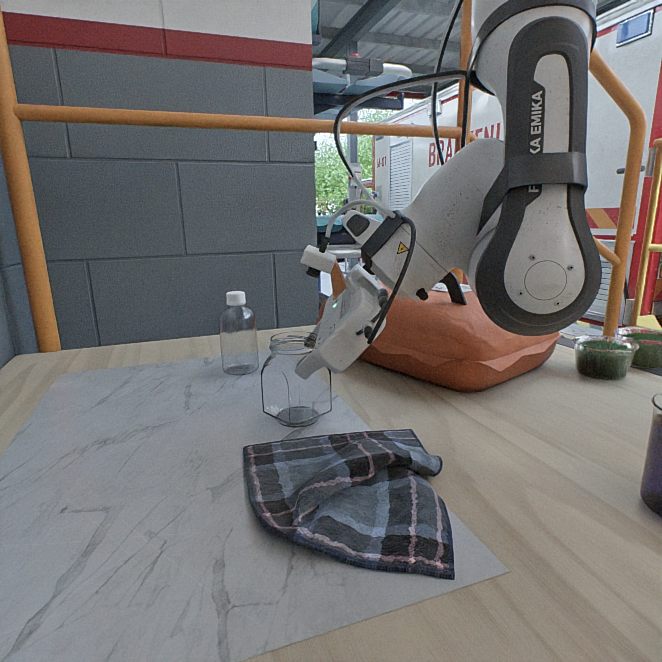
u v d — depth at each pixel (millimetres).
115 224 1058
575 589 306
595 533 359
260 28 1065
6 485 441
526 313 370
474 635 274
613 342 725
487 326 627
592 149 3130
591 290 366
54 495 423
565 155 356
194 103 1055
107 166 1026
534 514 383
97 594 309
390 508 380
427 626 281
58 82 961
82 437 537
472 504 398
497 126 3982
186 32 1017
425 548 335
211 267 1153
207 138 1081
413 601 298
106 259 1069
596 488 417
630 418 557
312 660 261
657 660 256
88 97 984
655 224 2777
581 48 354
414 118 5252
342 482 391
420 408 599
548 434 521
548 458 470
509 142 369
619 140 2940
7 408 628
